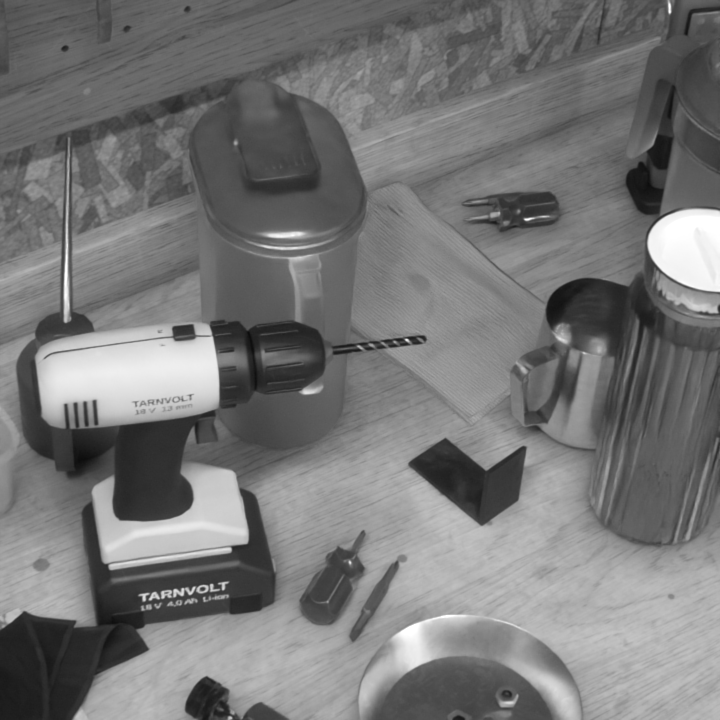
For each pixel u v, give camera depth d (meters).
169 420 1.233
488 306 1.585
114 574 1.310
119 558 1.303
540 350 1.427
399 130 1.644
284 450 1.472
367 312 1.579
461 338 1.563
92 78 1.398
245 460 1.463
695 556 1.415
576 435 1.467
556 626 1.364
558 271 1.629
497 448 1.482
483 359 1.548
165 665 1.326
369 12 1.513
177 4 1.398
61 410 1.197
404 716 1.288
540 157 1.737
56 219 1.509
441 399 1.516
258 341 1.221
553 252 1.646
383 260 1.623
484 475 1.457
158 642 1.339
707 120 1.431
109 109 1.427
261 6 1.445
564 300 1.479
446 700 1.298
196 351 1.205
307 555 1.400
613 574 1.399
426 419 1.501
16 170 1.453
